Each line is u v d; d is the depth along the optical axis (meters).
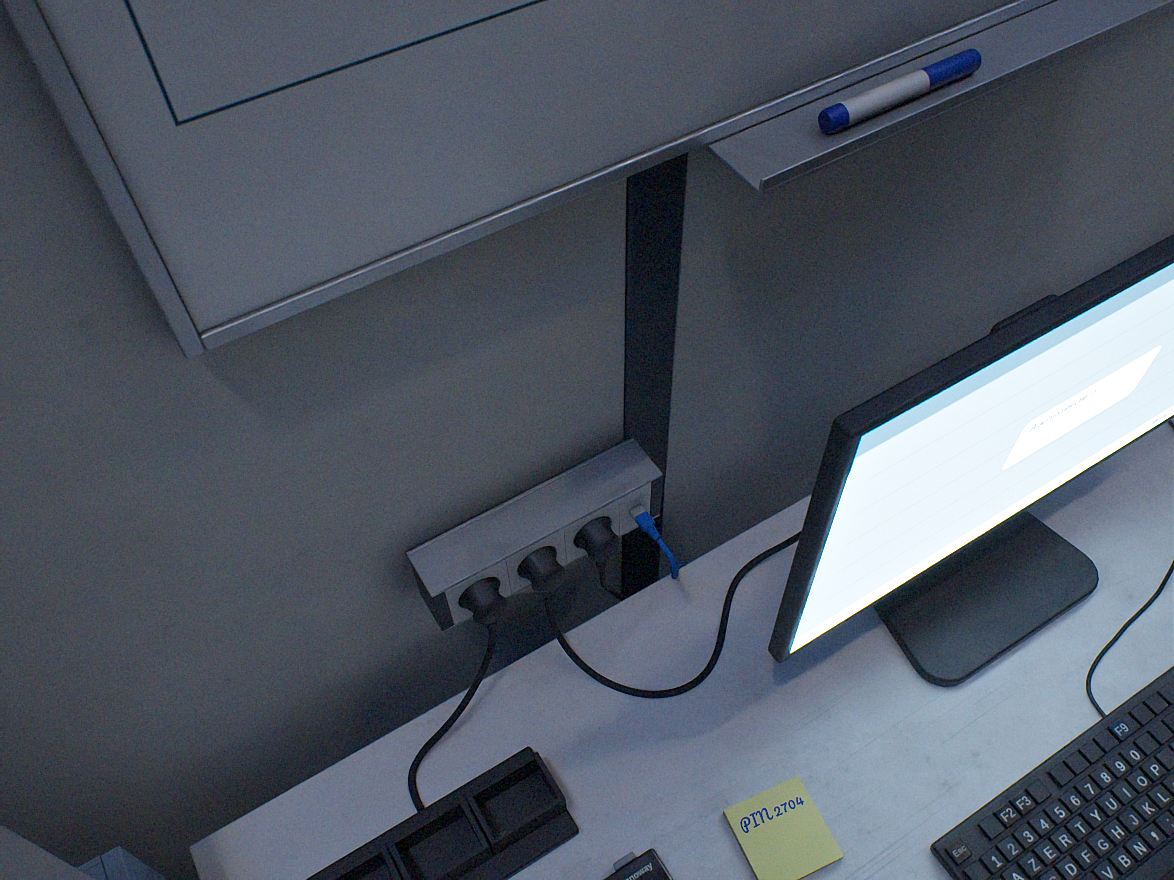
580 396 0.829
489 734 0.928
